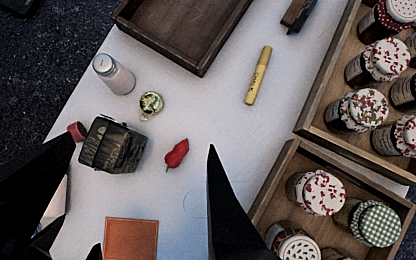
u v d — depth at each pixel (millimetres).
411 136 423
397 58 438
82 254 506
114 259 499
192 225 515
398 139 444
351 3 530
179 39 549
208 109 540
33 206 109
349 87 542
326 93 540
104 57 436
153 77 546
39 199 112
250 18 563
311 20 565
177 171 526
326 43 559
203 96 543
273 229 474
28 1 1305
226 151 531
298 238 403
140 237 504
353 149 472
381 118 426
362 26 528
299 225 510
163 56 551
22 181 101
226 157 530
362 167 531
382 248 475
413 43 508
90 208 516
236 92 545
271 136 536
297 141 473
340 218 473
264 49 538
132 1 525
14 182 98
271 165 529
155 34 549
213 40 549
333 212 408
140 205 518
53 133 531
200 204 519
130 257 500
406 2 450
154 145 531
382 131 488
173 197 520
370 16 500
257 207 468
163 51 522
